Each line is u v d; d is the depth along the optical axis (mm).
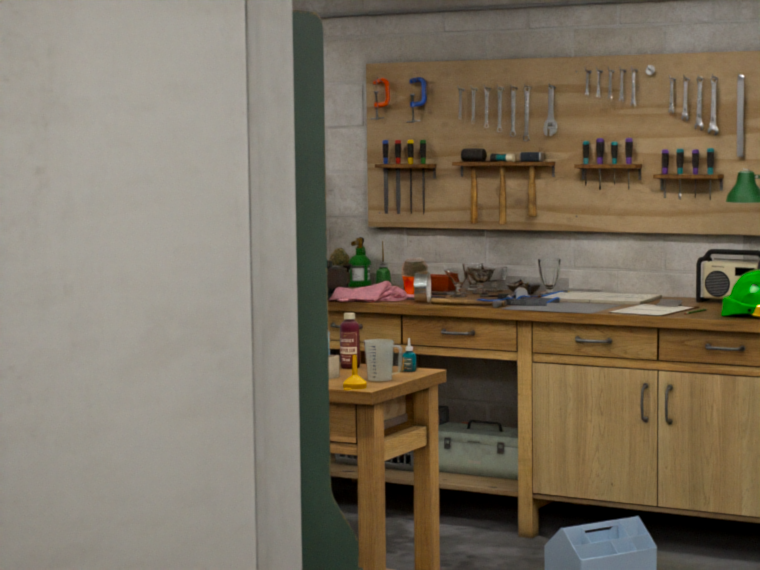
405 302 6603
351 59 7335
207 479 2169
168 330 2094
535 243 6977
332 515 2771
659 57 6591
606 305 6392
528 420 6364
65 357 1950
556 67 6813
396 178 7175
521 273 7022
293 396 2415
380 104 7194
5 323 1872
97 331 1991
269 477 2367
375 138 7264
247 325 2222
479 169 7028
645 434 6132
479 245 7106
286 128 2373
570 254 6903
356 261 7222
